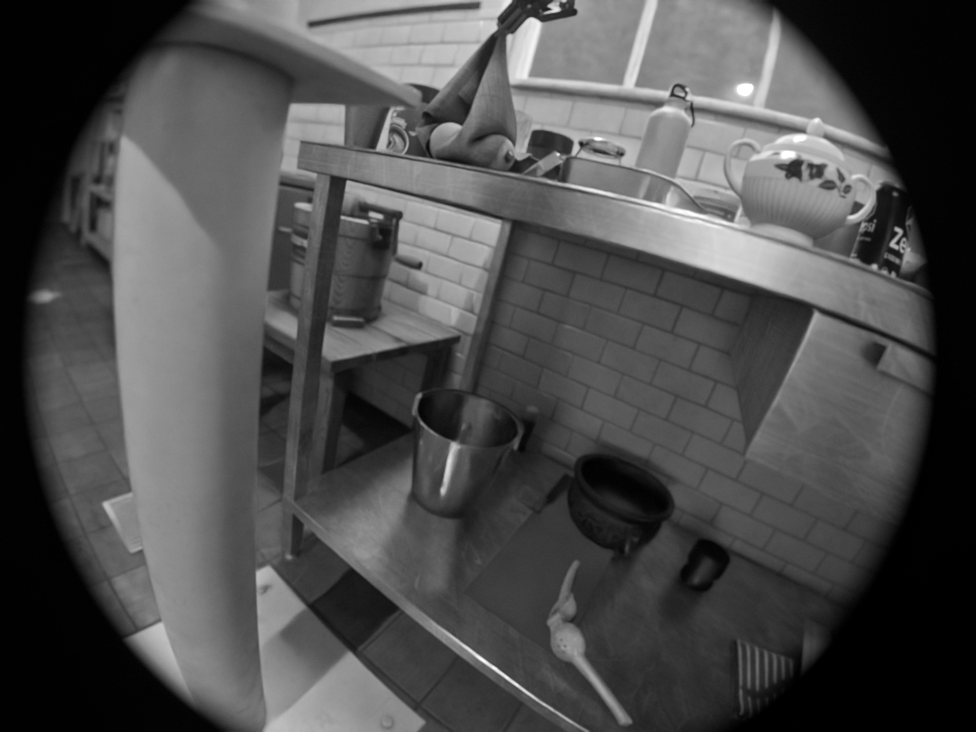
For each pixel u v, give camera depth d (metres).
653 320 1.049
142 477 0.305
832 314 0.830
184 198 0.238
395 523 0.837
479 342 1.266
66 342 1.439
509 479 1.088
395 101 0.285
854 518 0.846
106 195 2.231
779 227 0.351
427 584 0.713
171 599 0.356
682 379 1.033
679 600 0.803
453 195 0.459
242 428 0.338
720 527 1.030
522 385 1.287
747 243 0.316
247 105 0.239
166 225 0.239
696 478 1.049
